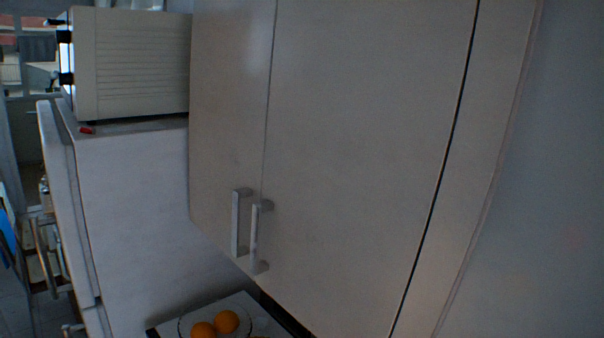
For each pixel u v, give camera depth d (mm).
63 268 1380
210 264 1003
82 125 737
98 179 686
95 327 783
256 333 895
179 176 832
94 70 694
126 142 707
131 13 705
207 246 972
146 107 816
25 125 4215
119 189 729
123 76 747
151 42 768
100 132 698
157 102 832
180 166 825
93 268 749
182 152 816
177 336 839
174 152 800
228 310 913
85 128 670
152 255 848
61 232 659
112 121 796
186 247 919
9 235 1665
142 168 754
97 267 744
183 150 816
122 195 739
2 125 2794
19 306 2052
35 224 639
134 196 762
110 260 764
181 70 847
